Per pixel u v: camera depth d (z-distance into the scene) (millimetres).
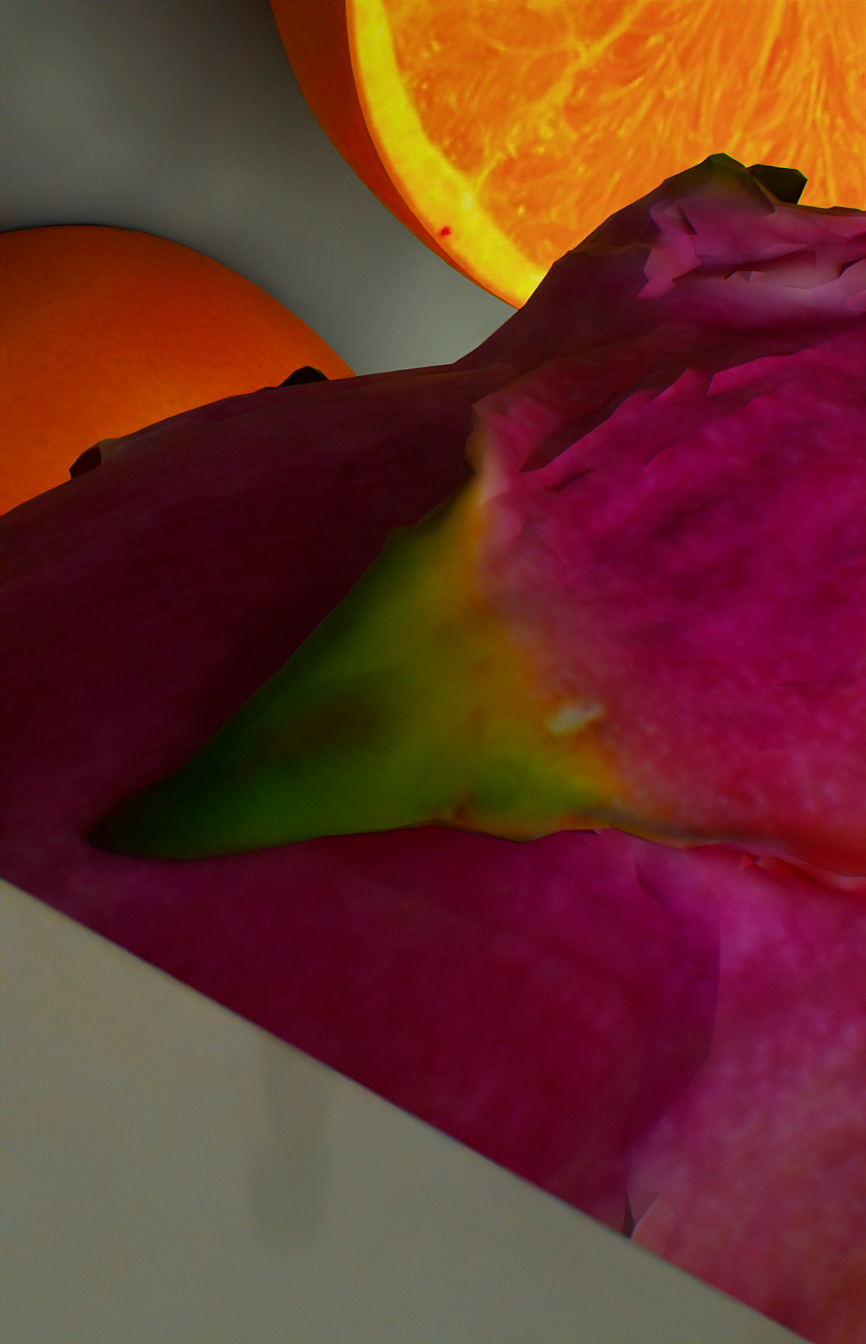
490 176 221
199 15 244
